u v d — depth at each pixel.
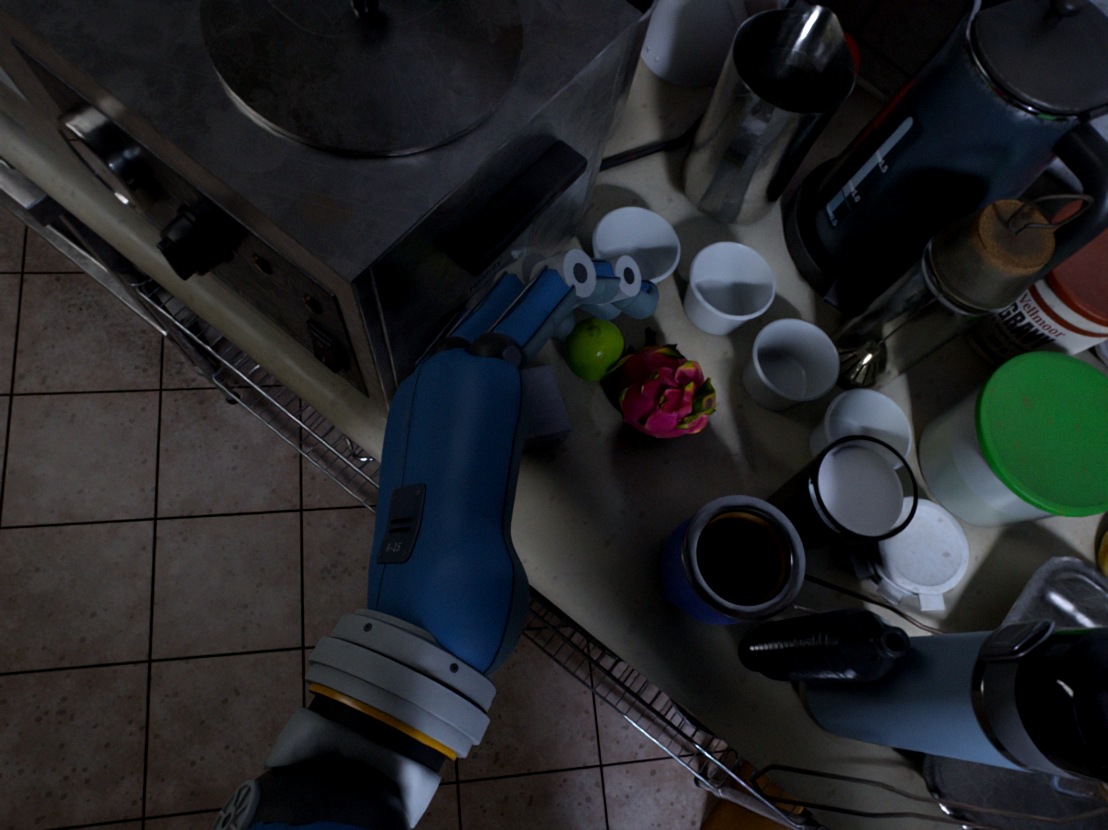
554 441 0.570
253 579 1.378
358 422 0.563
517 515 0.559
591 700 1.403
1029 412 0.538
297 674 1.345
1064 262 0.554
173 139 0.353
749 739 0.540
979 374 0.650
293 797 0.254
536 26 0.400
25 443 1.387
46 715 1.273
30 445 1.388
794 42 0.575
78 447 1.398
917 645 0.425
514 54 0.387
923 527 0.561
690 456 0.591
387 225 0.356
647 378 0.515
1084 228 0.481
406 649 0.276
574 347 0.550
